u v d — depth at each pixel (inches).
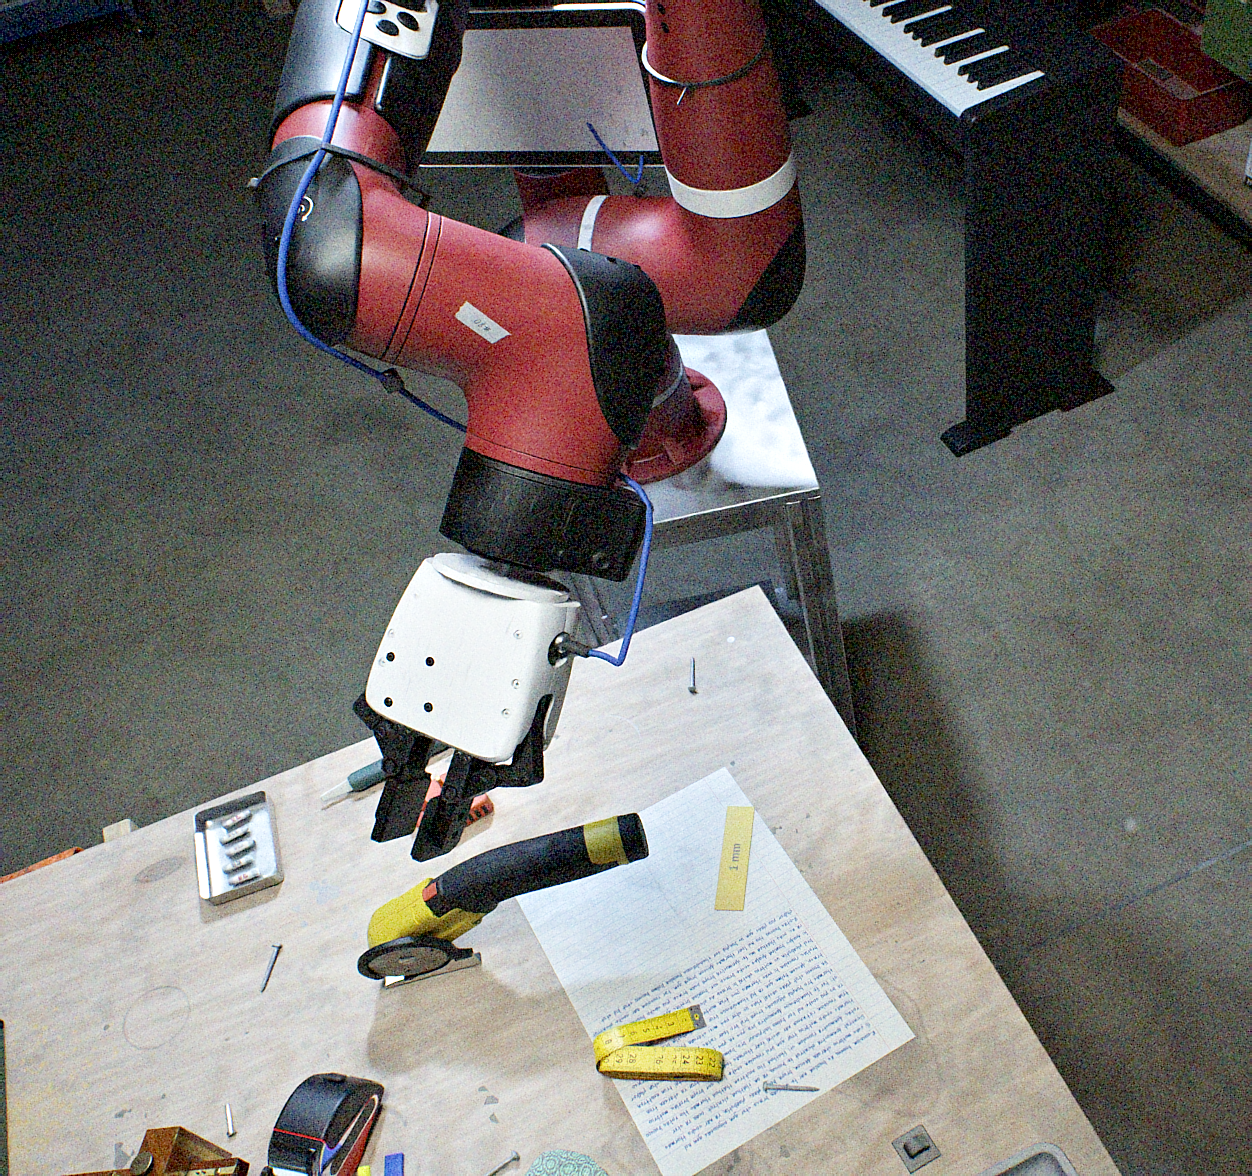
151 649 92.39
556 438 26.61
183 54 150.51
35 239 128.24
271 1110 39.73
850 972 40.75
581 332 26.28
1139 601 86.78
